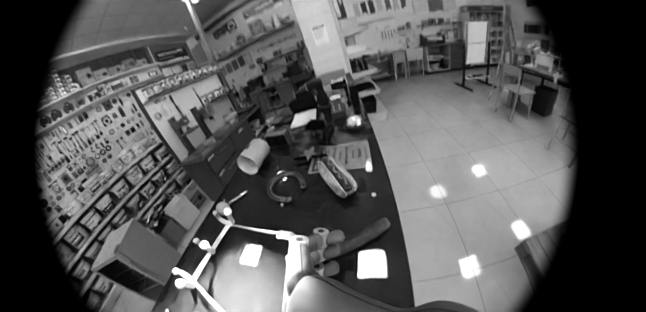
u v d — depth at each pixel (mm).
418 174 1460
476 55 2156
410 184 1408
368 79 3045
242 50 5010
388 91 3651
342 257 270
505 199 793
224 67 5471
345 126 659
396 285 193
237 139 2137
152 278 813
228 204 470
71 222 754
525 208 628
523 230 543
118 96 2677
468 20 2628
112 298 846
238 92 6042
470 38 1994
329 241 210
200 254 359
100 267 545
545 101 939
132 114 3085
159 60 3917
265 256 319
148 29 2771
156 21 2703
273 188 501
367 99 2822
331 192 424
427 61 3714
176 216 1731
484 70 2975
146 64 3223
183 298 247
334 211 370
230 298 244
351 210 355
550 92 822
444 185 1223
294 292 103
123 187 1595
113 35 1931
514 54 1137
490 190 933
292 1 1778
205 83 2274
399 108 2749
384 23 3688
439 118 2064
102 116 2279
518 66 1131
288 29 4411
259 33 4360
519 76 995
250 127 2465
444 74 3549
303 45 4480
